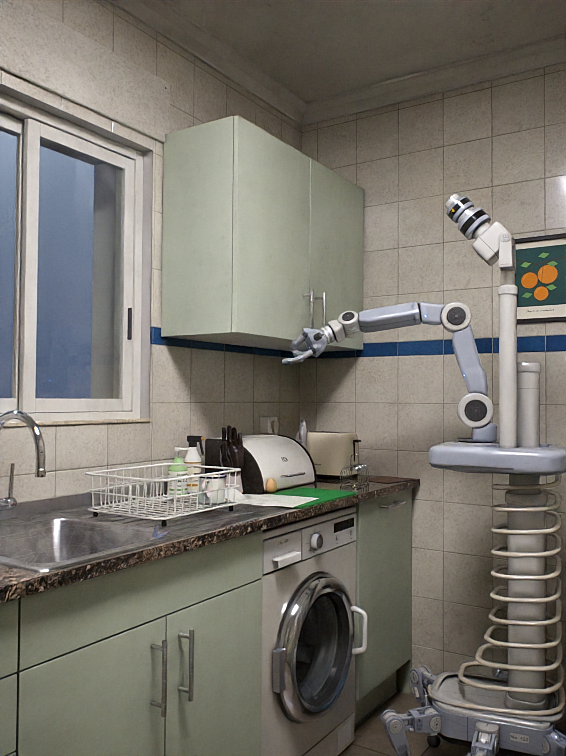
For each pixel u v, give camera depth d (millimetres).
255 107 2912
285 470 2528
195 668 1683
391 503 2688
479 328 2749
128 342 2346
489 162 2745
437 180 2862
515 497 2094
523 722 2012
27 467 1939
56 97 2036
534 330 2633
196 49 2560
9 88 1908
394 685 2855
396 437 2931
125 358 2333
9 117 1998
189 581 1667
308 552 2158
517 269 2673
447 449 2079
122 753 1476
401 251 2942
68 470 2062
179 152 2376
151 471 2363
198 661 1693
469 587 2743
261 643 1924
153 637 1560
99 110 2159
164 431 2417
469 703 2099
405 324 2281
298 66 2797
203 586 1712
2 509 1773
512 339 2030
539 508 2026
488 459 2018
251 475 2404
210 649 1733
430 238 2872
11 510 1875
